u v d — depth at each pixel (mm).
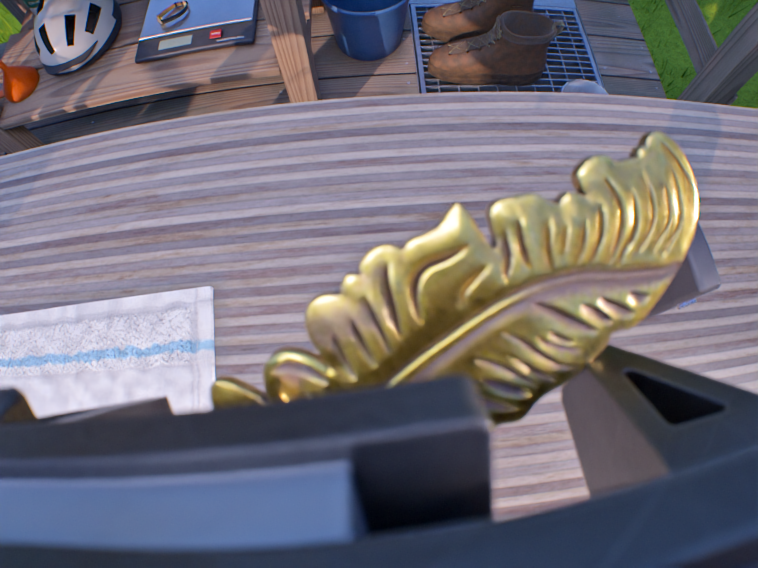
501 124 247
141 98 1188
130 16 956
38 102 910
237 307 227
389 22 1050
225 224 237
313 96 993
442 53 1111
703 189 238
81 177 245
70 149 250
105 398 213
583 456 92
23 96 905
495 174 240
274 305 227
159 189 242
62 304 229
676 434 64
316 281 229
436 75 1153
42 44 830
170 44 901
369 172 241
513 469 208
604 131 246
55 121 1186
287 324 225
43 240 237
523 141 245
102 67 922
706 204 236
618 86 1175
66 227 239
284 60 870
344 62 1195
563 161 242
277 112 251
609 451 79
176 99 1183
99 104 916
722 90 868
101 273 232
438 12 1141
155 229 237
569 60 1193
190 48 897
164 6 921
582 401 90
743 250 230
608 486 80
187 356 218
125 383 215
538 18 1017
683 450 61
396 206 237
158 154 247
